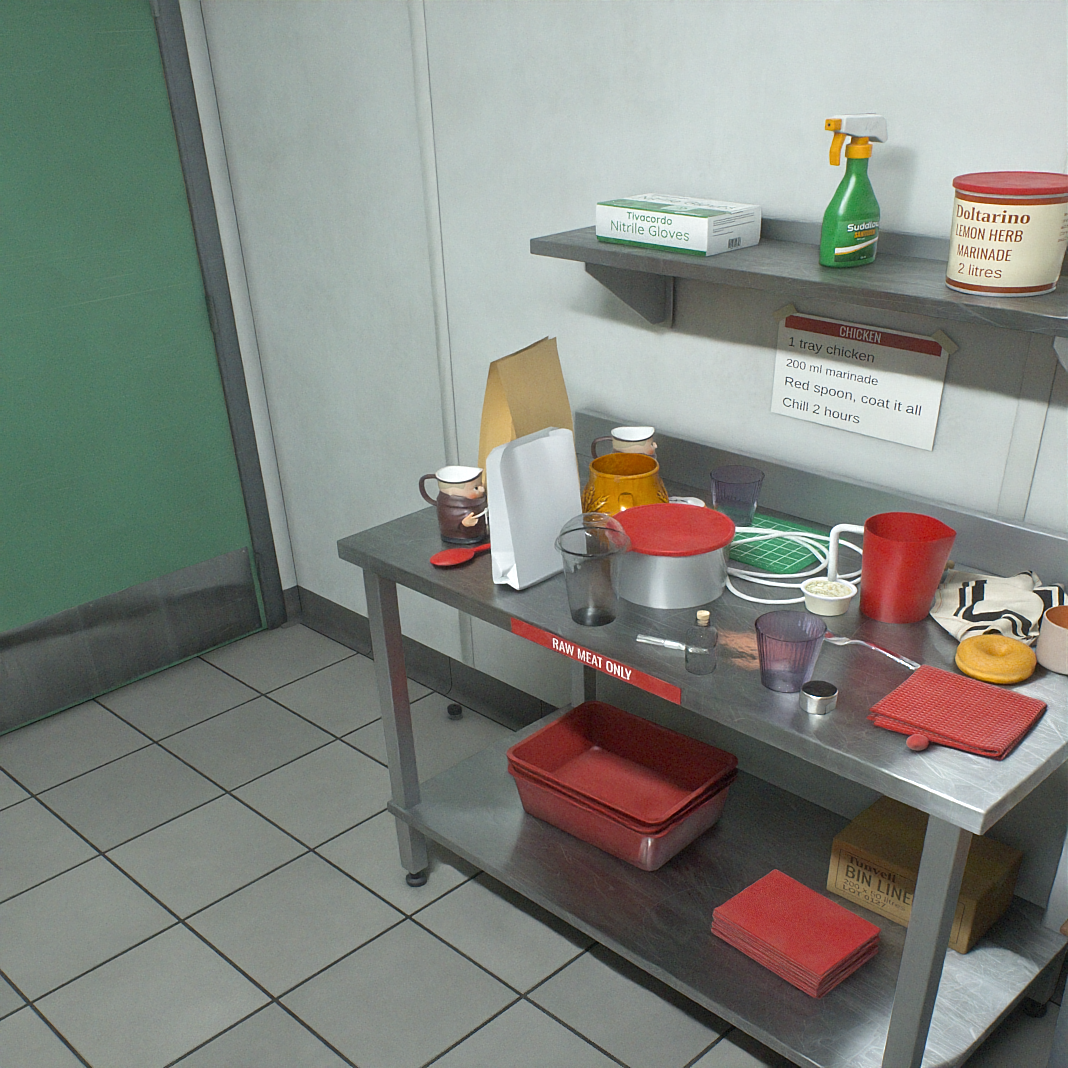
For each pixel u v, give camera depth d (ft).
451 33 7.045
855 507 6.377
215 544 10.399
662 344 6.933
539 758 7.474
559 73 6.626
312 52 7.950
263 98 8.510
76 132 8.307
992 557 5.937
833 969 5.985
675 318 6.788
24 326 8.563
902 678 5.117
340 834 8.445
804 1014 5.947
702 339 6.718
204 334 9.566
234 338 9.728
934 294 4.925
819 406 6.349
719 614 5.683
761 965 6.250
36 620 9.494
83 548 9.544
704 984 6.145
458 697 9.988
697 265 5.610
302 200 8.694
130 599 10.015
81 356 8.937
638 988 7.061
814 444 6.494
